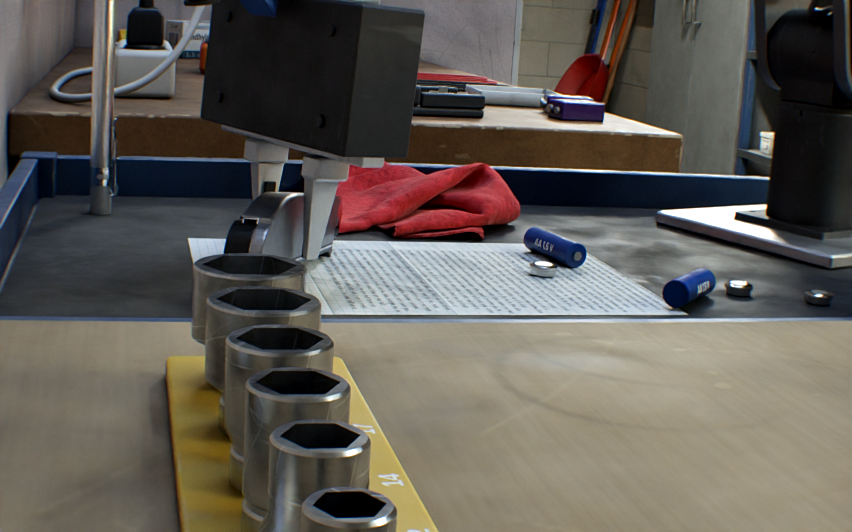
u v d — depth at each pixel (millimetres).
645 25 6558
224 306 245
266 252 558
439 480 251
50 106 934
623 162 1006
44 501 225
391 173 850
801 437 287
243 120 614
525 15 6845
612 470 261
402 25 560
